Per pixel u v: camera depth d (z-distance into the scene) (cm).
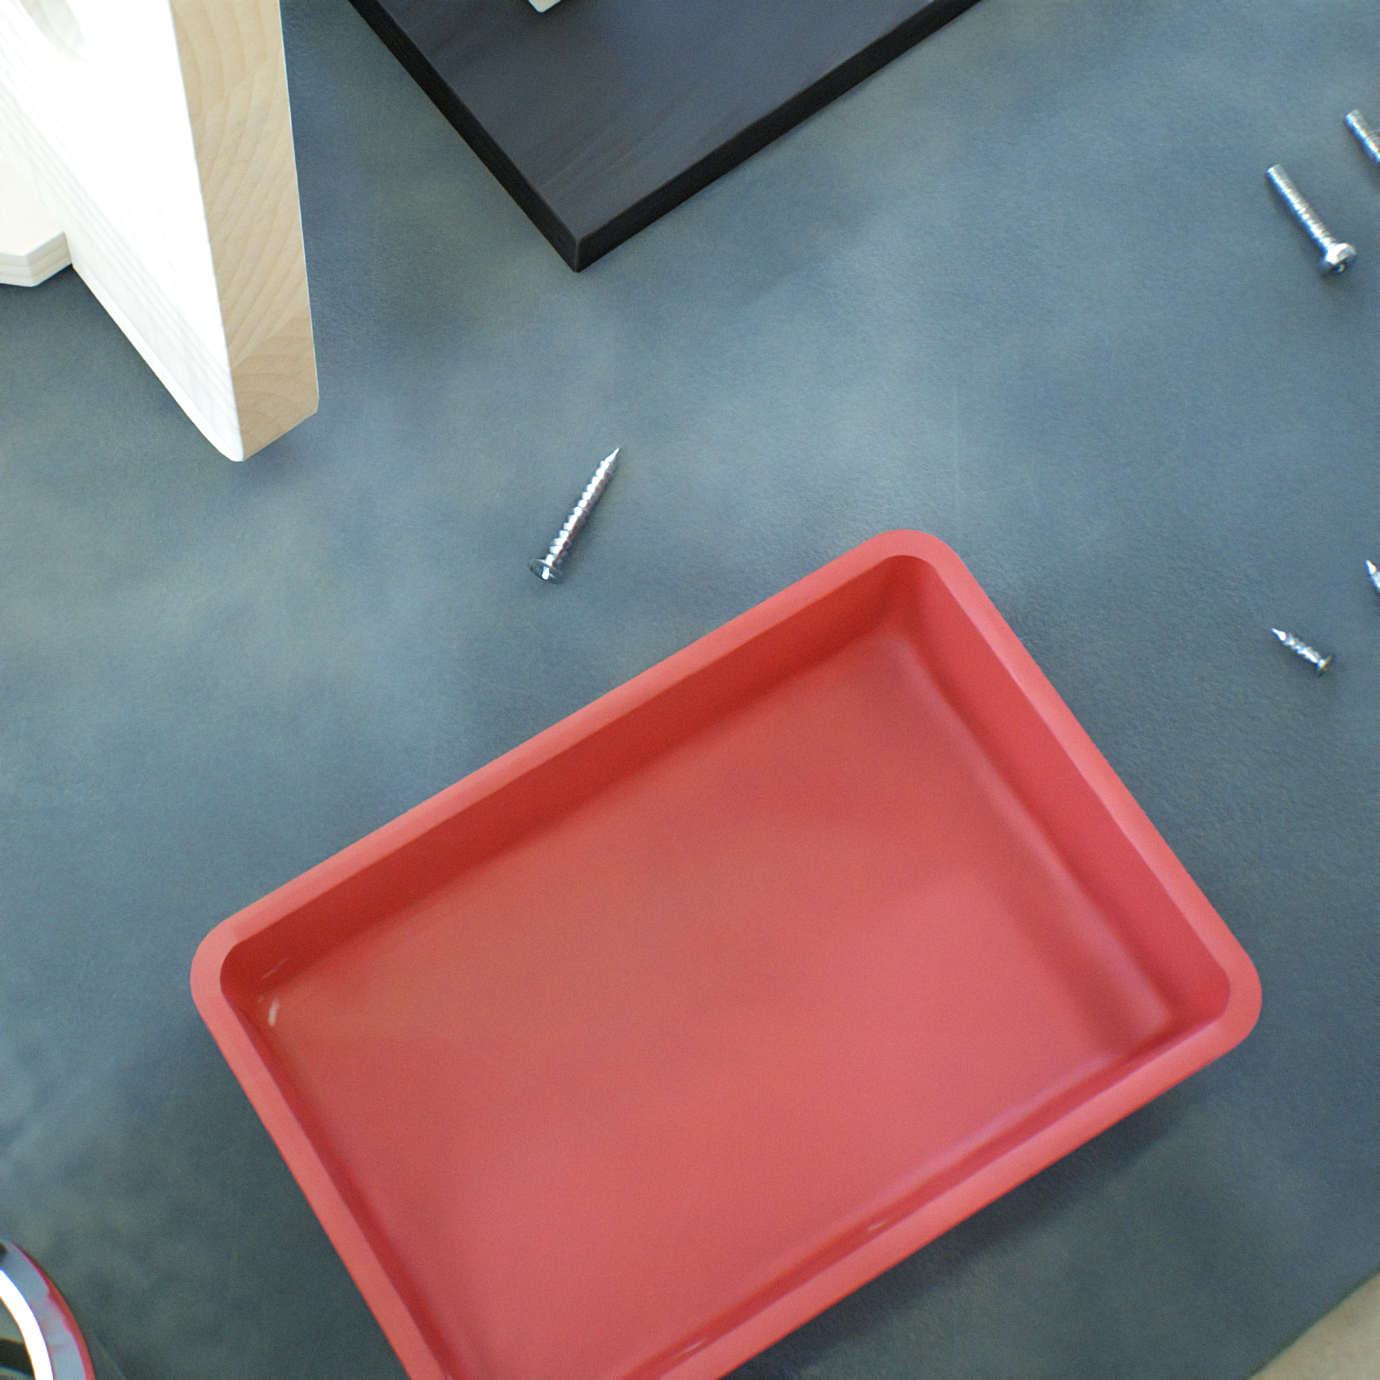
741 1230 57.4
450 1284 57.0
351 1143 57.9
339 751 61.0
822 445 63.3
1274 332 64.3
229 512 62.8
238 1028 56.0
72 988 59.3
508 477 63.1
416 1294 56.7
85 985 59.3
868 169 65.6
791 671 60.9
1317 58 66.6
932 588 59.6
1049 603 62.1
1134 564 62.4
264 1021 58.5
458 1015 58.8
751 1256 57.2
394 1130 58.0
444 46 64.9
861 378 63.9
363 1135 58.0
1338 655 61.8
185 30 46.5
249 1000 58.2
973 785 60.4
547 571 62.1
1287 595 62.2
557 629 61.9
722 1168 57.8
